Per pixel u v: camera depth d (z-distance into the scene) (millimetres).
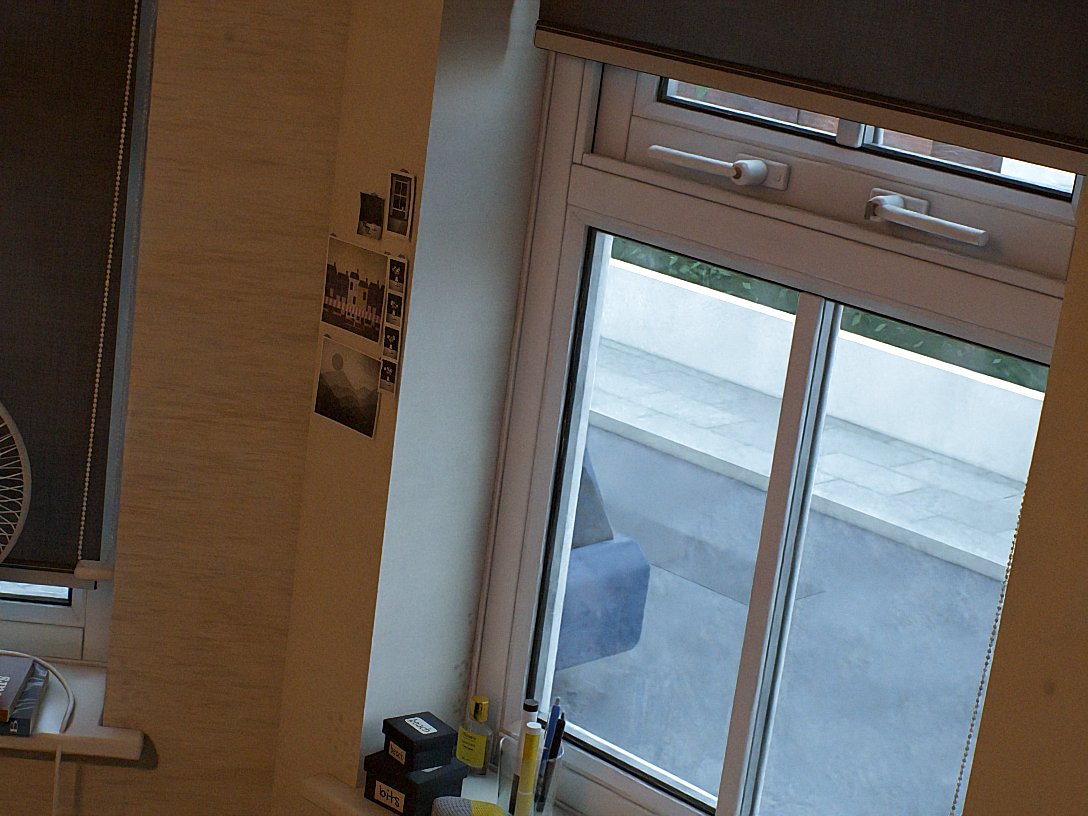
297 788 2534
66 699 2583
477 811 2341
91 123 2452
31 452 2556
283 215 2377
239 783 2562
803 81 2059
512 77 2324
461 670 2536
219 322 2406
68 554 2594
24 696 2524
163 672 2517
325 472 2434
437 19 2230
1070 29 1862
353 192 2349
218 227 2376
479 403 2430
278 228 2380
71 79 2437
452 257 2334
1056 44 1873
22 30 2420
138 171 2523
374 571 2395
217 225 2375
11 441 2551
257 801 2570
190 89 2332
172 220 2371
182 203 2366
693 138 2259
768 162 2184
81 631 2677
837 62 2035
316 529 2457
